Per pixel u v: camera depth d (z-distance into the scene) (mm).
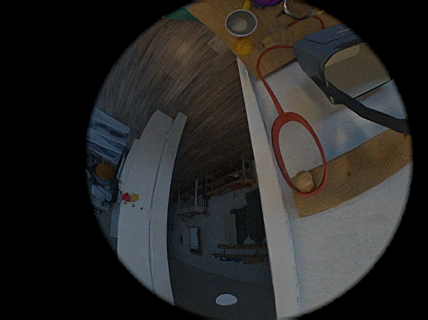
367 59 164
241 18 236
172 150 1094
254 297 922
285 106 340
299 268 160
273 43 325
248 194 2141
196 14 197
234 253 1874
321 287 115
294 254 173
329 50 122
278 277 159
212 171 2680
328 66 245
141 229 657
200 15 205
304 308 102
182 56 818
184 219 3015
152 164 1001
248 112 407
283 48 346
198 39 718
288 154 277
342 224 154
